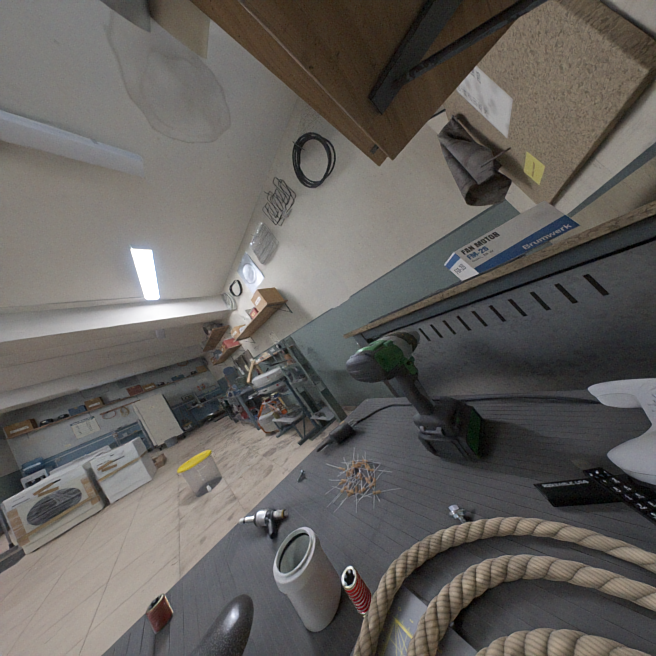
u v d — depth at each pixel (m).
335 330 1.961
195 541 1.267
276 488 0.336
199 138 1.319
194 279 2.850
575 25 0.200
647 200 0.313
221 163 1.521
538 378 0.364
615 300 0.274
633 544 0.126
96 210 1.482
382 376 0.221
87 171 1.250
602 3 0.186
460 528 0.163
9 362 2.968
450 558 0.155
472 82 0.402
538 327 0.337
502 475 0.201
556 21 0.210
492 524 0.157
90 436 5.024
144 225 1.751
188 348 6.149
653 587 0.104
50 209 1.361
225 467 2.222
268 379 2.289
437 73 0.182
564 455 0.195
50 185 1.242
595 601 0.112
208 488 1.796
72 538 2.063
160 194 1.557
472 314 0.393
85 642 0.917
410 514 0.201
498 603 0.125
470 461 0.231
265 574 0.203
